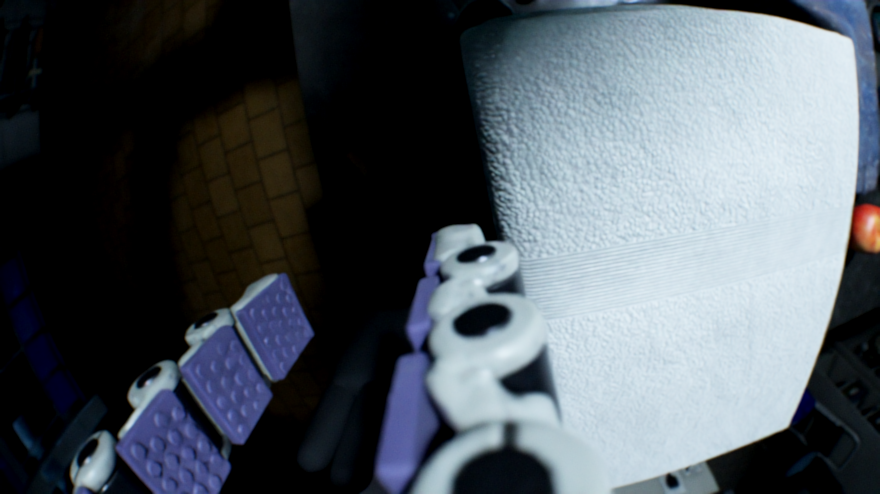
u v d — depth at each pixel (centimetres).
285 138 128.6
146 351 170.4
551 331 18.8
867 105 31.3
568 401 21.0
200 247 143.6
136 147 114.7
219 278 151.6
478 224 40.1
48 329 118.3
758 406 23.4
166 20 90.0
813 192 16.4
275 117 124.3
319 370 178.1
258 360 7.2
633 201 16.1
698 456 25.2
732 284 18.4
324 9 28.8
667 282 18.1
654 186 15.9
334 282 157.1
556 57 13.4
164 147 119.1
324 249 150.3
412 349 23.1
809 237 17.7
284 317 8.3
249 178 133.4
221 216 138.6
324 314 163.7
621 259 17.4
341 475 14.7
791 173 15.9
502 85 13.8
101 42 76.5
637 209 16.3
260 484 236.9
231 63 110.3
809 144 15.3
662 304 18.5
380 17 30.1
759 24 12.7
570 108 14.3
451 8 29.6
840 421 154.6
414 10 29.4
